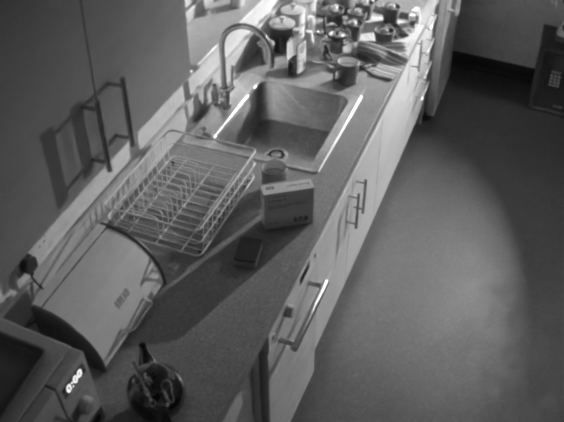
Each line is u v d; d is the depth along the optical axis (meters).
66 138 1.321
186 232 2.131
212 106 2.651
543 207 3.600
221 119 2.586
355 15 3.067
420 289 3.178
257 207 2.215
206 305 1.910
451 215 3.559
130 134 1.472
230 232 2.129
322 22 3.199
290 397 2.429
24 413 1.330
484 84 4.548
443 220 3.531
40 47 1.172
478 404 2.697
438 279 3.223
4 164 1.160
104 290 1.771
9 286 1.778
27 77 1.160
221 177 2.330
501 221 3.521
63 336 1.702
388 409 2.696
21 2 1.089
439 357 2.884
